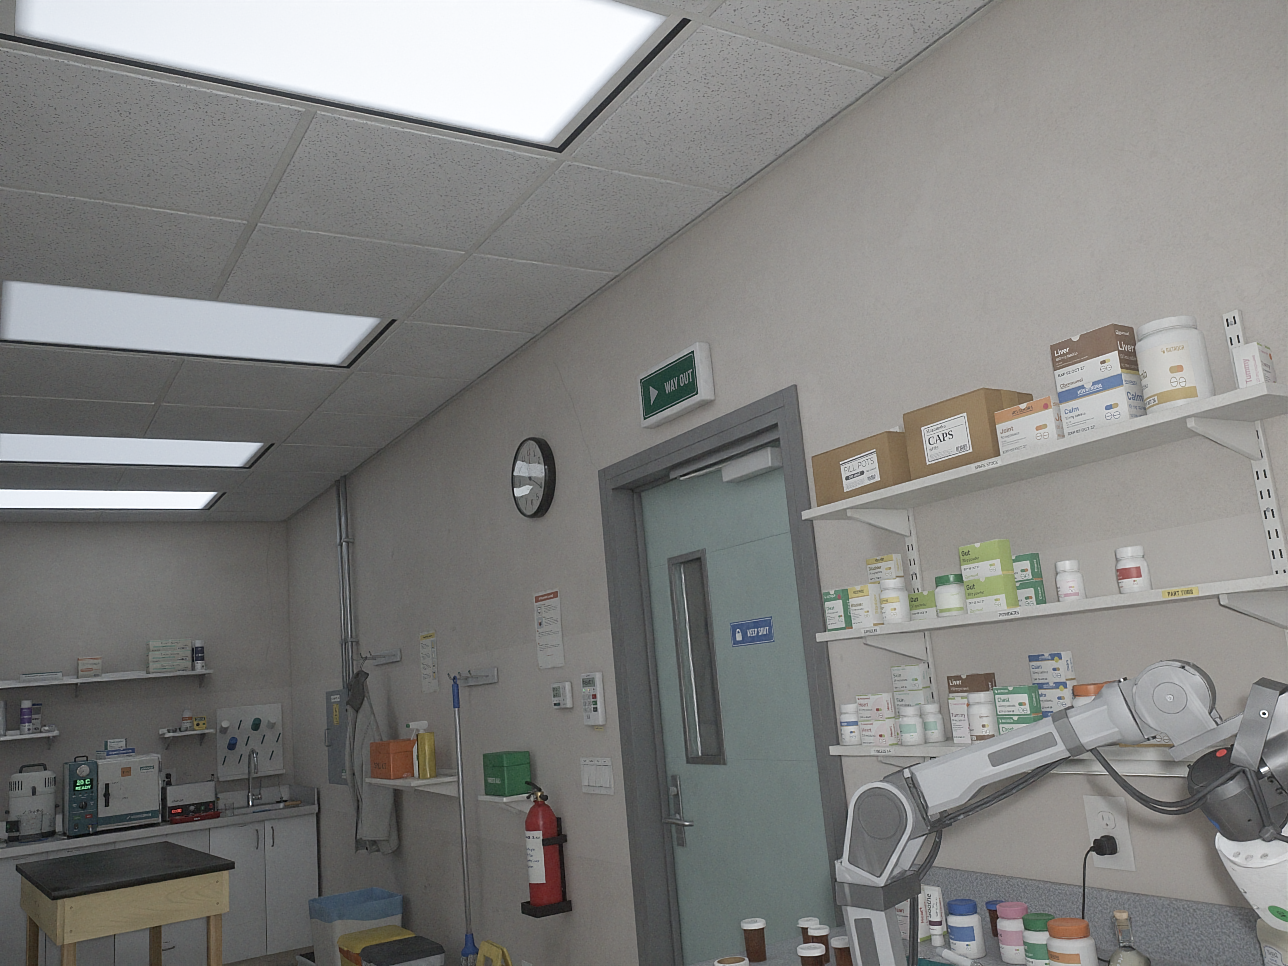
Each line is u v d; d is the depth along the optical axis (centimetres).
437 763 482.8
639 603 347.6
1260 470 172.3
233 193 268.6
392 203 281.5
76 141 239.0
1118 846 193.3
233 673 695.8
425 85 231.3
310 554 677.4
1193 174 184.1
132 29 204.5
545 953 387.8
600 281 349.0
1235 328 176.1
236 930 611.5
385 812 515.8
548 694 389.5
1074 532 202.7
